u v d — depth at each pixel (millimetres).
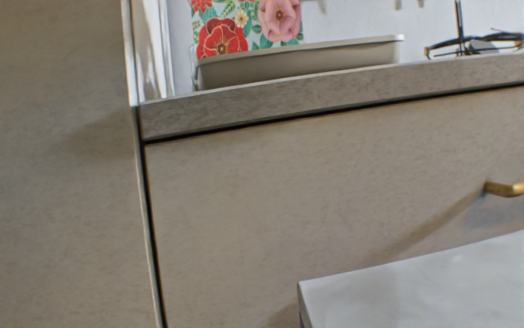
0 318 319
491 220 376
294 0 542
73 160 322
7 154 314
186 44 676
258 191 343
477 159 370
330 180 351
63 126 319
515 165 376
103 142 324
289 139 344
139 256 333
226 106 334
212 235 340
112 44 321
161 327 342
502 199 376
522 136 376
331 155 350
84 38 318
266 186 344
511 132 374
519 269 237
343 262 357
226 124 336
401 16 723
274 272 349
